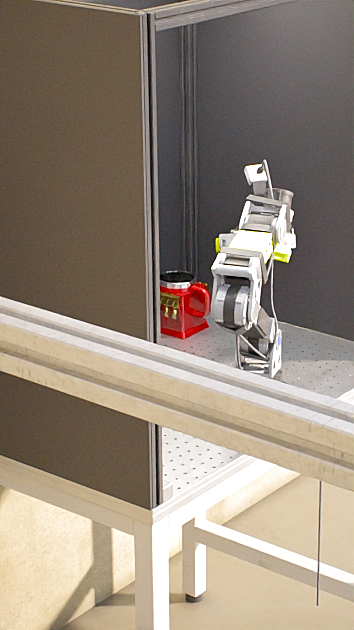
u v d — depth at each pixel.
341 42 3.048
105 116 2.320
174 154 3.338
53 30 2.332
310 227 3.234
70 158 2.392
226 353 3.186
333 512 4.179
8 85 2.427
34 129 2.421
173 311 3.231
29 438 2.657
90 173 2.376
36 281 2.525
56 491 2.680
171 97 3.284
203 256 3.442
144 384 1.014
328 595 3.771
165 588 2.633
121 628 3.625
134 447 2.502
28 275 2.533
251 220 2.806
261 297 3.375
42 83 2.380
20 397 2.638
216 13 2.371
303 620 3.663
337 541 4.027
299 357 3.168
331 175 3.160
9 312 1.116
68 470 2.619
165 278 3.312
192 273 3.302
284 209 2.814
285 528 4.091
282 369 3.106
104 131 2.331
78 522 3.590
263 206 2.902
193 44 3.263
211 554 3.957
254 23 3.164
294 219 3.253
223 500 4.089
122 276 2.401
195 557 3.678
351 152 3.112
